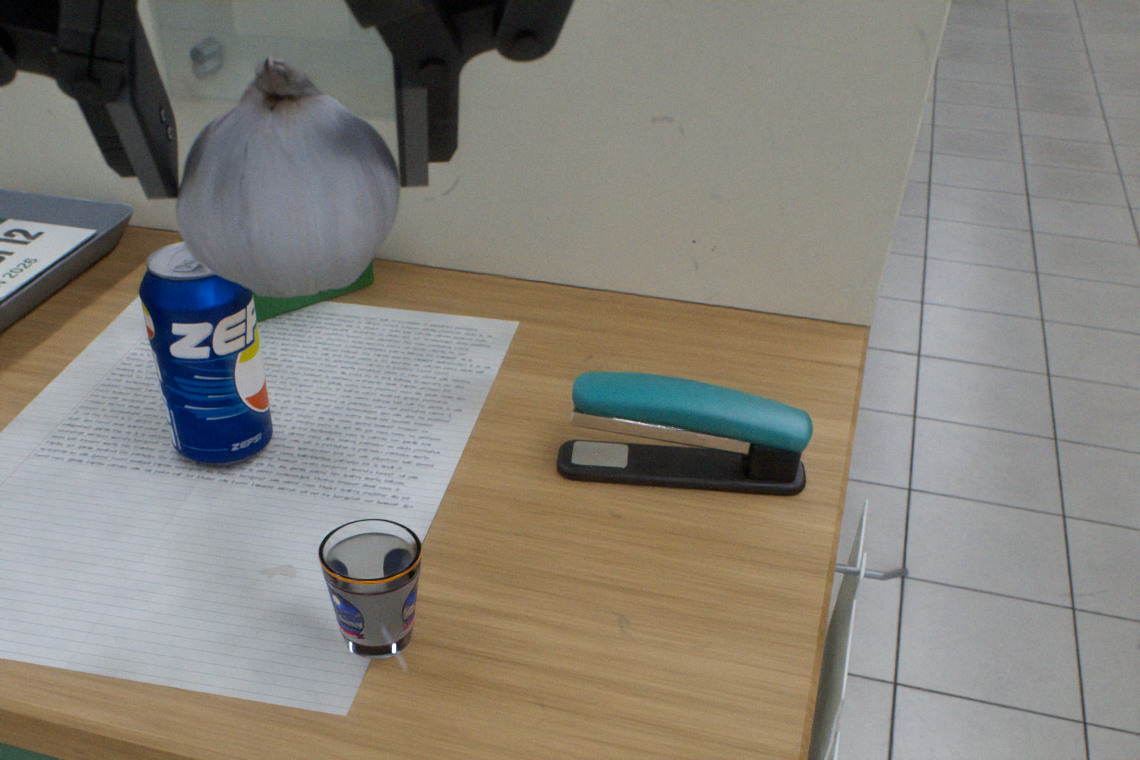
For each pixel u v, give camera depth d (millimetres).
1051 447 2390
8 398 748
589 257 848
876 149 736
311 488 669
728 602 591
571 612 586
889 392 2559
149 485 672
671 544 628
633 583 603
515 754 512
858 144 737
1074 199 3425
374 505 656
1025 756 1742
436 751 514
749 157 765
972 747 1757
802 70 719
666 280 841
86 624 579
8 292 843
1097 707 1820
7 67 209
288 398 746
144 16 830
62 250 899
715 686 544
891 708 1820
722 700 537
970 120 3970
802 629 575
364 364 780
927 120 3965
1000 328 2791
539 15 206
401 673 552
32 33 207
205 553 623
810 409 734
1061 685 1858
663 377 649
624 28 735
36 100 904
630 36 737
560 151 802
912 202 3396
